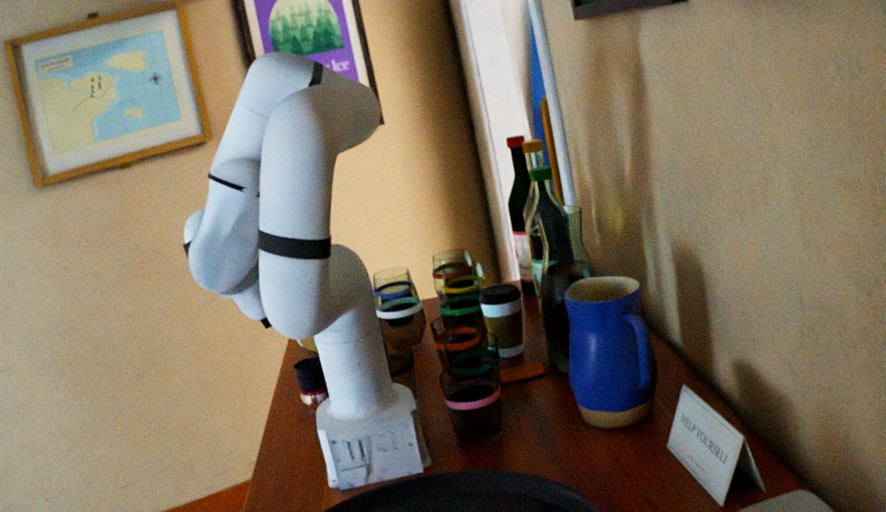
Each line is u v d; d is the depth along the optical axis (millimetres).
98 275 2362
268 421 1220
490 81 2795
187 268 2491
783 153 716
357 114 866
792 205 719
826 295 679
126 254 2393
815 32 597
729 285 929
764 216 791
